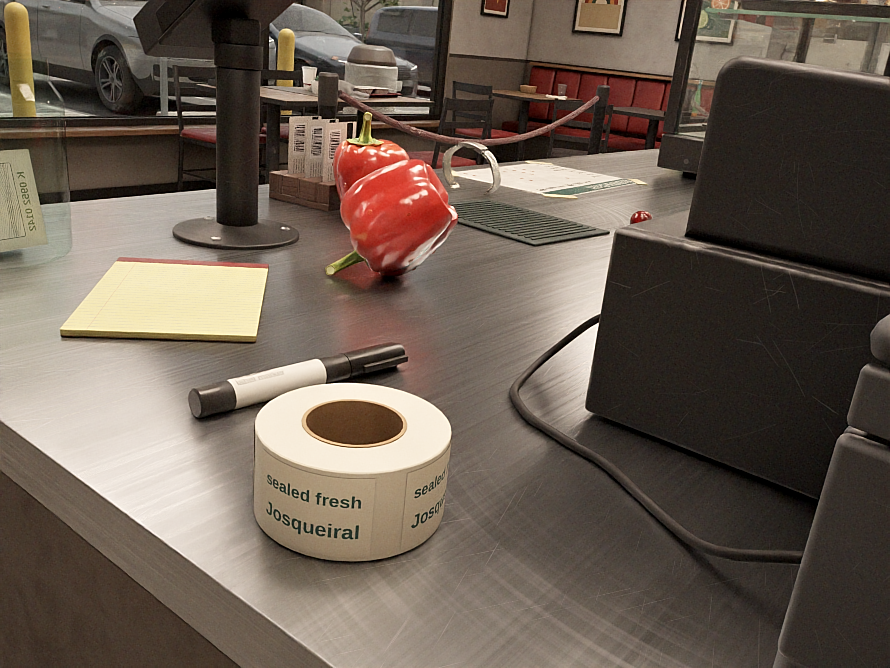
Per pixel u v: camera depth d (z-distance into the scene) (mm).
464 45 6931
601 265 778
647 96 6916
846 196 357
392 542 308
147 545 315
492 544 325
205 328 506
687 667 270
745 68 372
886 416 181
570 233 885
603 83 7162
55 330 493
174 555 303
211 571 293
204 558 299
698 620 293
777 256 385
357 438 354
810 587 200
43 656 411
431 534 325
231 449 377
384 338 534
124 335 490
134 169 4845
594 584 307
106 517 332
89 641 370
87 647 373
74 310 528
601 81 7168
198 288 579
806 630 203
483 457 393
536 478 379
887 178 346
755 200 382
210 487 345
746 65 372
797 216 372
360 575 299
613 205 1100
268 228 759
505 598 294
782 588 316
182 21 672
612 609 294
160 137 4920
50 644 402
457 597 292
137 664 343
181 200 870
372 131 6347
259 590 285
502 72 7469
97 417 394
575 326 596
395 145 844
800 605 203
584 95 7277
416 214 618
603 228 946
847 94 348
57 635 393
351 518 298
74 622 377
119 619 345
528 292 667
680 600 303
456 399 454
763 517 365
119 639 349
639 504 366
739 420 393
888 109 340
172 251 681
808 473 377
